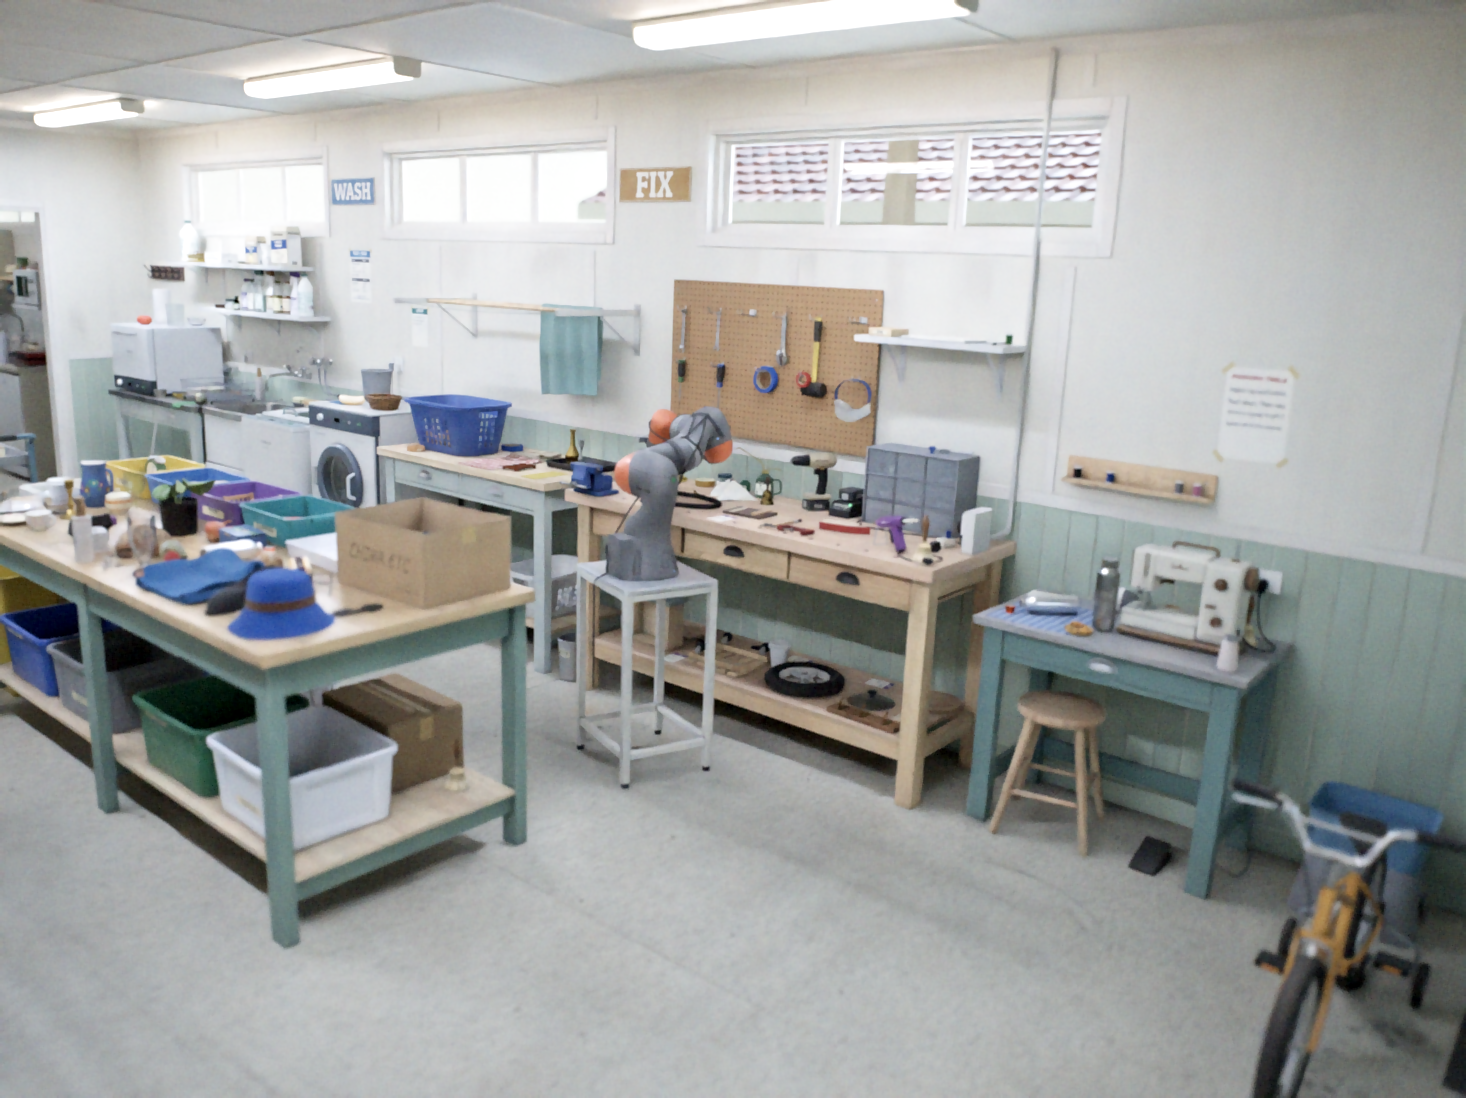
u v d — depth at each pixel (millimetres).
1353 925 2953
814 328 4671
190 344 7592
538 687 5138
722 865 3670
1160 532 3953
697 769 4367
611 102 5259
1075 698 3992
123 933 3154
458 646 3432
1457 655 3429
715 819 3976
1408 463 3439
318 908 3326
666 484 4096
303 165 7063
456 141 5979
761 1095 2645
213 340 7707
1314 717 3725
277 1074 2639
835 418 4715
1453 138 3235
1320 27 3388
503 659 3623
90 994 2886
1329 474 3585
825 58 4414
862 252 4539
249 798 3319
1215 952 3285
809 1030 2882
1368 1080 2759
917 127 4351
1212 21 3491
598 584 4193
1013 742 4444
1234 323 3696
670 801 4096
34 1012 2805
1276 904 3555
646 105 5128
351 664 3153
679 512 4567
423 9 3804
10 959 3010
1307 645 3701
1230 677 3384
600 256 5454
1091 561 4129
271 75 5301
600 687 5170
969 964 3188
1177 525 3909
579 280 5568
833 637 4920
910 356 4475
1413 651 3505
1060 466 4152
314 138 6797
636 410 5459
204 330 7648
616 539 4138
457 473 5490
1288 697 3764
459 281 6148
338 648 3049
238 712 4003
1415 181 3312
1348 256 3455
